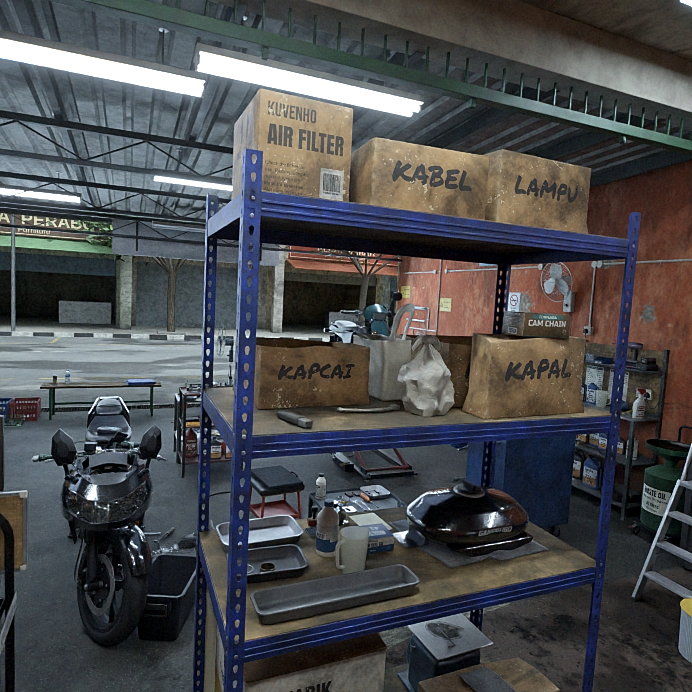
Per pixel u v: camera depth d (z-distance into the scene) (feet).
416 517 5.686
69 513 8.163
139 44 9.324
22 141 14.862
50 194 17.829
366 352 5.180
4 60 10.089
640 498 15.559
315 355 4.934
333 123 4.460
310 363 4.914
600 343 17.097
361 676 4.848
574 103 11.153
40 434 20.225
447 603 4.757
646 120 11.334
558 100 11.033
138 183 19.159
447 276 25.370
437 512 5.589
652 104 10.332
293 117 4.313
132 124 13.365
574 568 5.418
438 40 8.265
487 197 5.184
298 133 4.342
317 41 9.194
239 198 3.847
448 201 4.720
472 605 4.873
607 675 8.522
